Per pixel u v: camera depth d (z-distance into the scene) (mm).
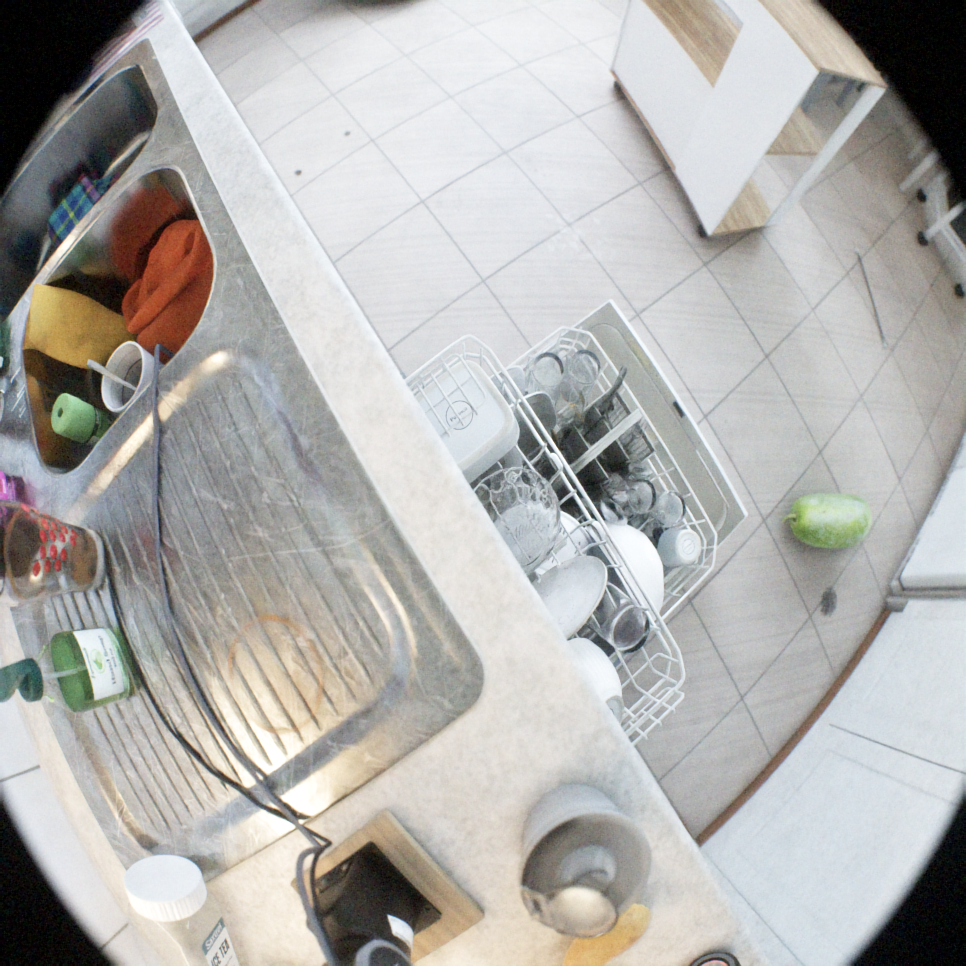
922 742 714
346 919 278
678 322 1381
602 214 1418
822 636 1282
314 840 352
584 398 871
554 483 862
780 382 1369
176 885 306
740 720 1254
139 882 290
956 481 1187
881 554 1314
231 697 391
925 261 1474
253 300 421
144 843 363
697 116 1143
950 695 719
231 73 1505
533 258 1394
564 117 1466
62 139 491
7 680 217
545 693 391
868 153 1537
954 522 1070
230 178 443
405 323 1365
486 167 1432
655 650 1276
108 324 524
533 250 1397
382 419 413
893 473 1347
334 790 374
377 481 407
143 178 451
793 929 632
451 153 1438
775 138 888
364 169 1428
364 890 316
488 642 395
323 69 1494
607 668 571
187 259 535
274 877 365
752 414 1354
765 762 1238
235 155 447
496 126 1455
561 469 622
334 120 1456
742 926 362
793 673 1269
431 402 656
